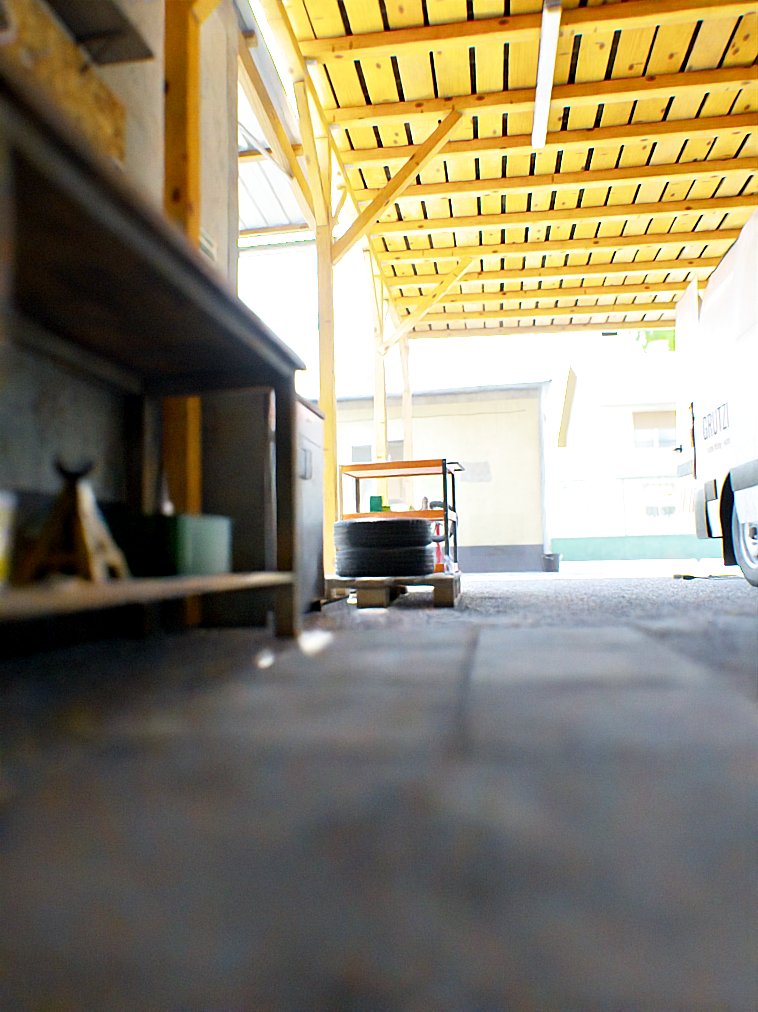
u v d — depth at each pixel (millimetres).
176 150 2437
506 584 5636
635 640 1816
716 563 12809
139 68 2505
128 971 393
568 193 5690
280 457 2134
